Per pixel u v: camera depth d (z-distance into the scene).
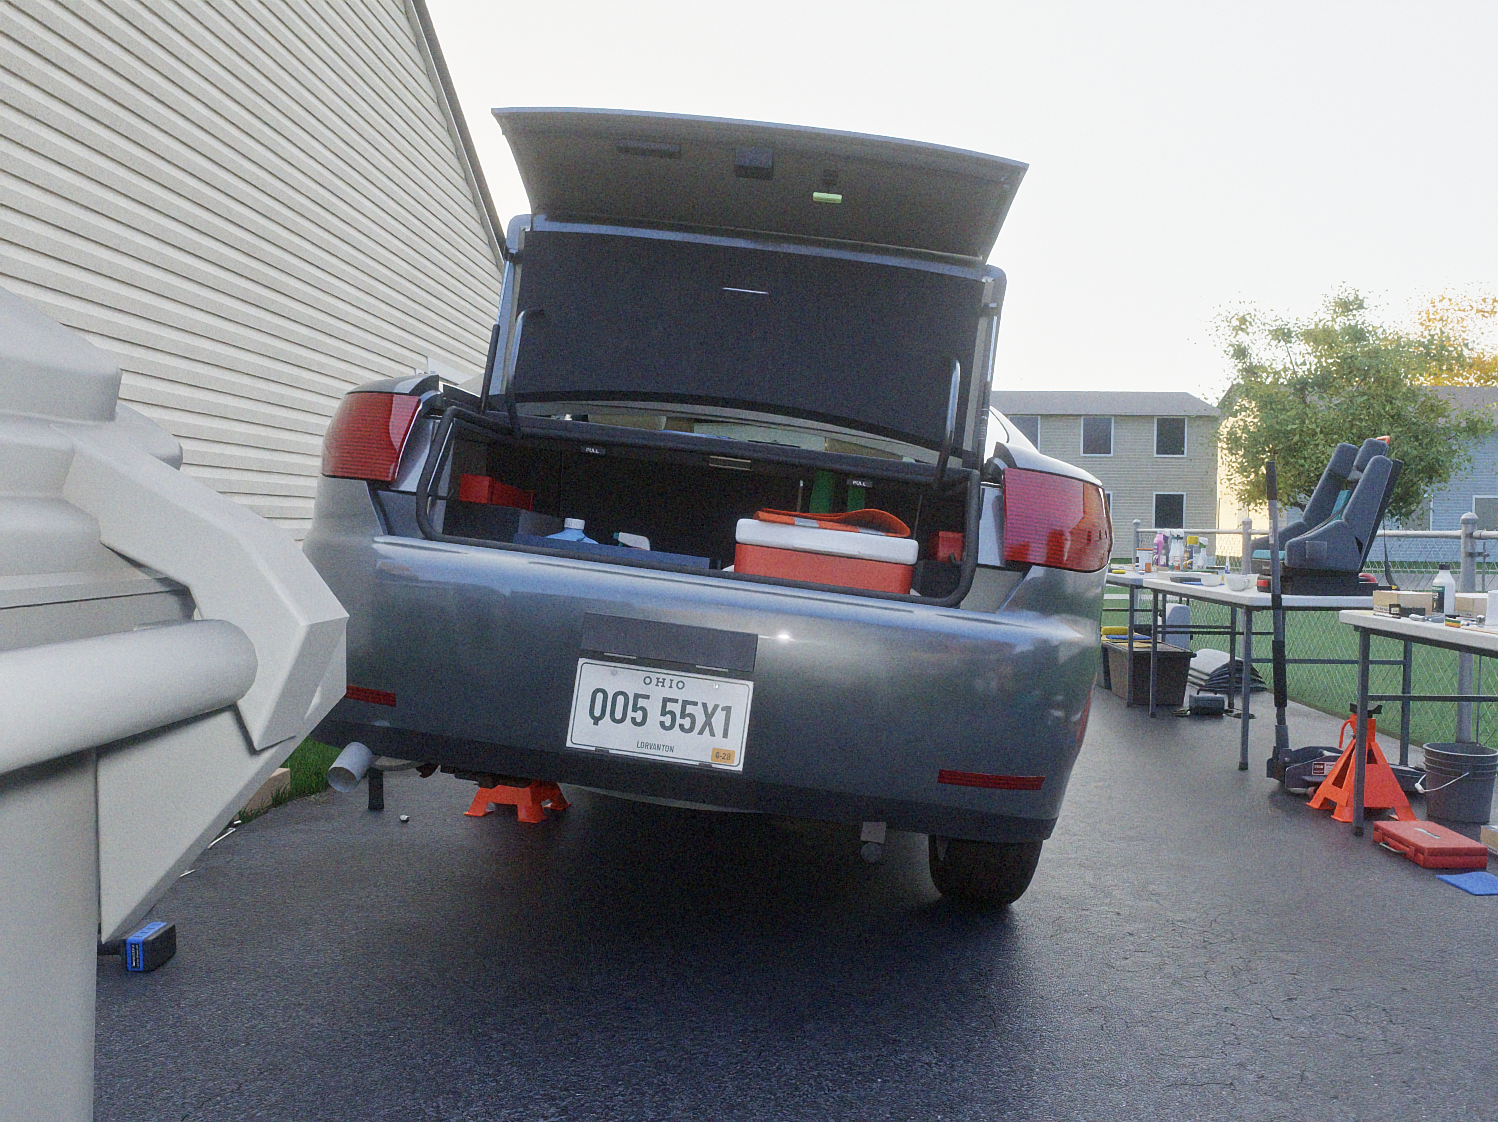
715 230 2.586
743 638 1.871
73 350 0.395
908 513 2.971
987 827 2.007
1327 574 4.512
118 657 0.295
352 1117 1.824
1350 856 3.346
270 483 5.410
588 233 2.550
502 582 1.946
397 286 7.045
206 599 0.364
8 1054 0.389
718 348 2.547
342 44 6.140
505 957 2.530
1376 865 3.253
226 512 0.376
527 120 2.310
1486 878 3.079
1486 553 4.695
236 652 0.352
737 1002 2.304
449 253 8.049
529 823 3.680
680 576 1.957
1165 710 6.089
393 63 6.888
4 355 0.348
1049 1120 1.839
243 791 0.418
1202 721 5.742
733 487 2.995
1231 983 2.402
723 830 3.623
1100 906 2.906
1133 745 5.094
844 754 1.929
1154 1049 2.094
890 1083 1.966
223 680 0.343
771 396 2.540
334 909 2.825
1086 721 2.088
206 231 4.780
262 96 5.252
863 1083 1.966
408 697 1.991
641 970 2.467
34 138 3.673
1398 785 3.781
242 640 0.359
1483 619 3.033
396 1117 1.827
